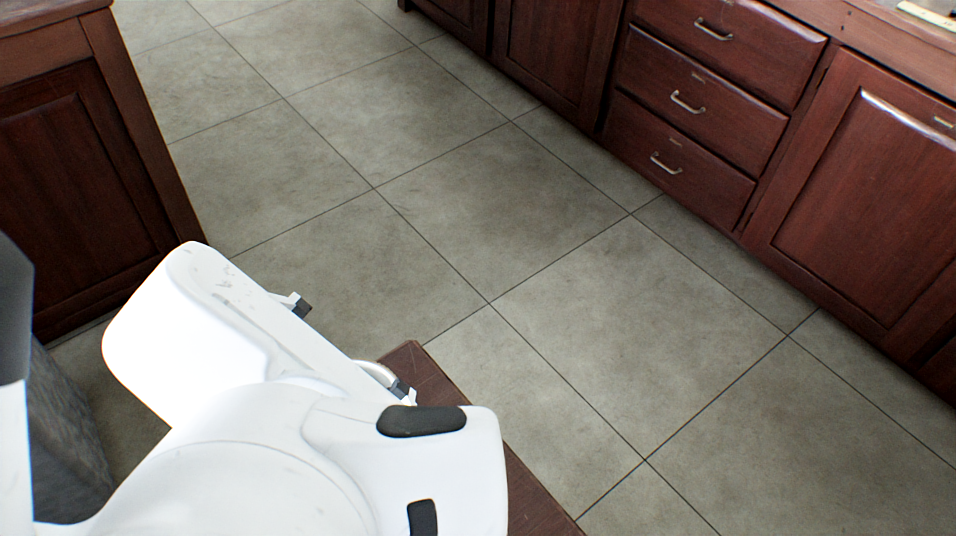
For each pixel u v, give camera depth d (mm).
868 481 1616
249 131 2349
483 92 2546
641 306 1928
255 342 272
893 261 1616
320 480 201
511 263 2012
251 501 182
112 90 1385
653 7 1819
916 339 1668
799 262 1855
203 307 268
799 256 1839
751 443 1671
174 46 2661
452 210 2145
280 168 2236
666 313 1916
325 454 212
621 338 1855
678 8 1756
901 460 1653
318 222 2088
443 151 2324
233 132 2342
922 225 1512
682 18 1762
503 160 2307
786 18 1539
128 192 1597
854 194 1614
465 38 2594
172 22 2771
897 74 1415
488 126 2420
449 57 2683
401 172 2248
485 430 229
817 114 1591
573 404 1719
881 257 1638
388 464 219
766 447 1665
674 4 1760
